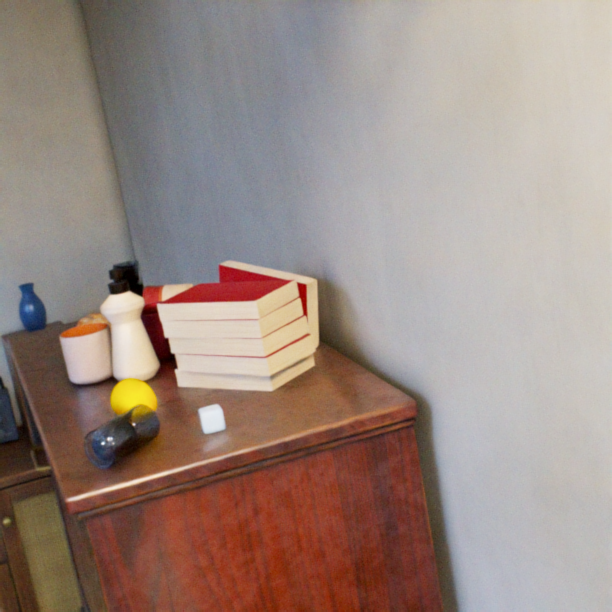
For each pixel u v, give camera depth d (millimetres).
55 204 3661
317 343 1826
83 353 1827
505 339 1259
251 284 1734
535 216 1128
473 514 1472
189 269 2911
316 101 1669
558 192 1075
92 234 3713
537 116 1078
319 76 1631
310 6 1597
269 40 1814
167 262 3196
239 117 2098
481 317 1305
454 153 1269
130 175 3447
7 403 3552
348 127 1568
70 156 3648
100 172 3686
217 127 2274
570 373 1137
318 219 1794
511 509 1354
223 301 1659
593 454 1132
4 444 3569
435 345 1457
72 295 3728
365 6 1410
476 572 1511
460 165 1262
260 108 1954
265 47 1843
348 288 1735
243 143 2115
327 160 1685
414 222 1426
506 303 1235
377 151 1487
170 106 2655
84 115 3639
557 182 1072
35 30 3549
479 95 1180
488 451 1377
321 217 1777
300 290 1784
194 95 2397
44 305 3542
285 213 1962
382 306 1610
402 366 1591
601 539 1158
